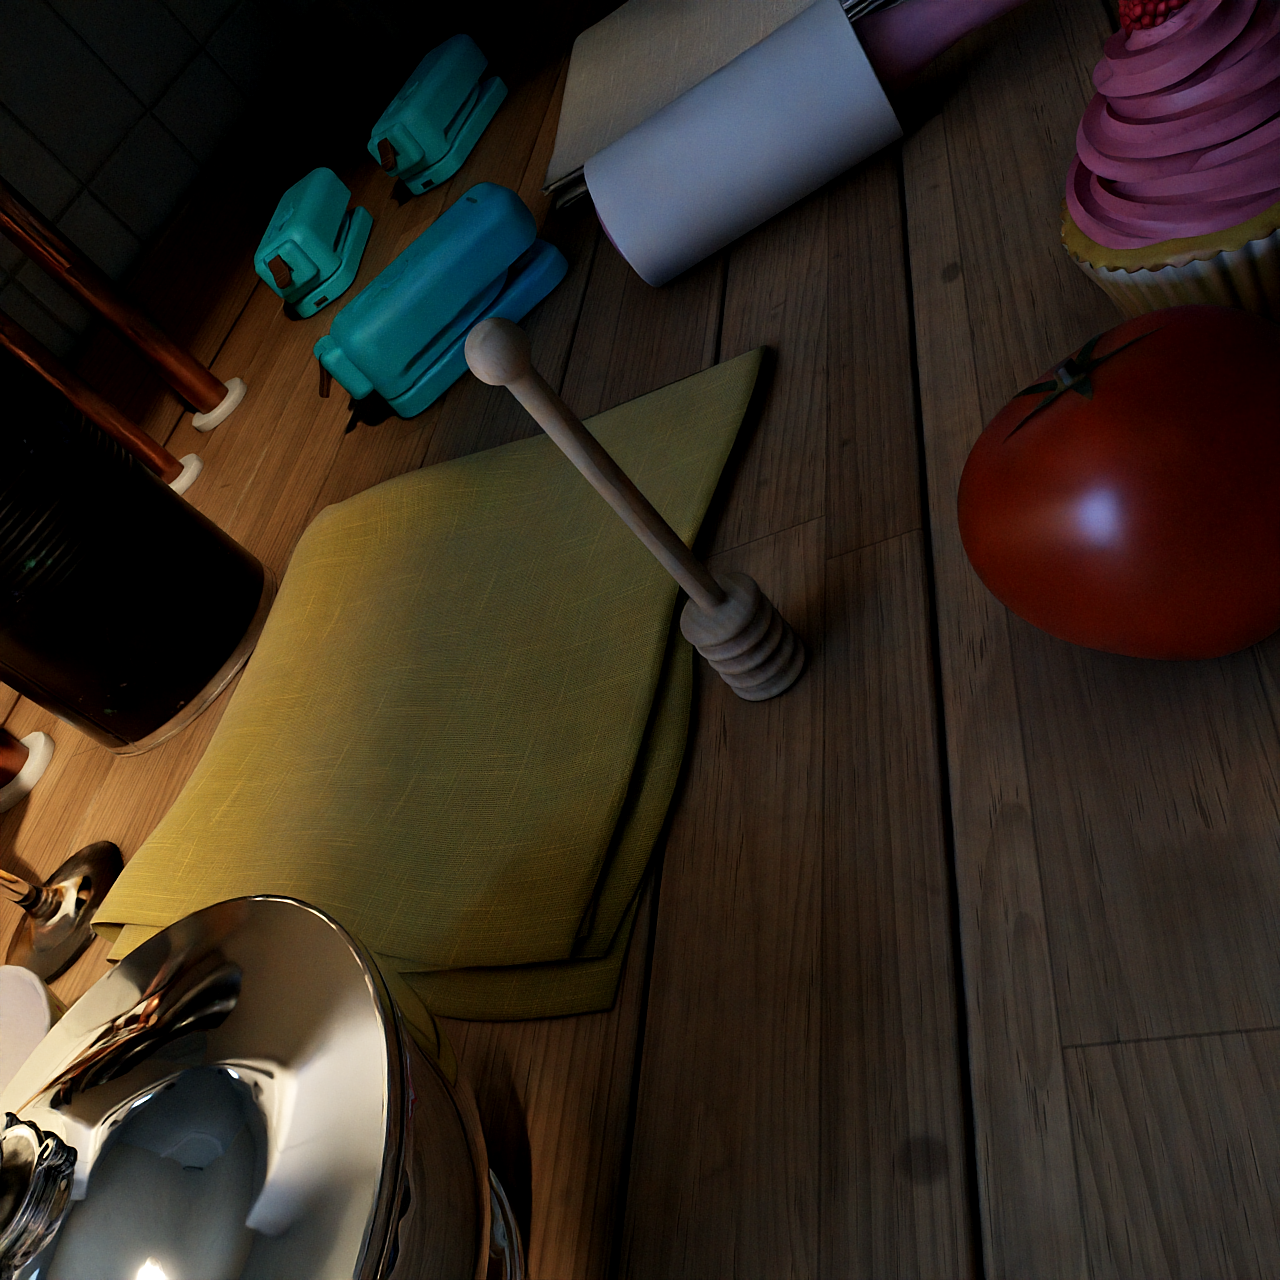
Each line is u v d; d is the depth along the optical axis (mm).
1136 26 222
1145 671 210
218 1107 174
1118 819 196
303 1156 165
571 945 245
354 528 422
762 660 253
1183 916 180
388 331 460
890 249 348
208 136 814
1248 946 172
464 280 463
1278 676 195
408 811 310
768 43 369
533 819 278
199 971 209
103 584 399
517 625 335
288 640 404
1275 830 180
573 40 705
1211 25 211
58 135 699
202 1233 161
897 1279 172
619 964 240
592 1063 230
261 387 645
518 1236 213
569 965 248
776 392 337
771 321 364
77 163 705
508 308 476
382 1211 154
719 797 253
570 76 604
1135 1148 164
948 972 198
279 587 462
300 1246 156
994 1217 170
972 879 205
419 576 389
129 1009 214
